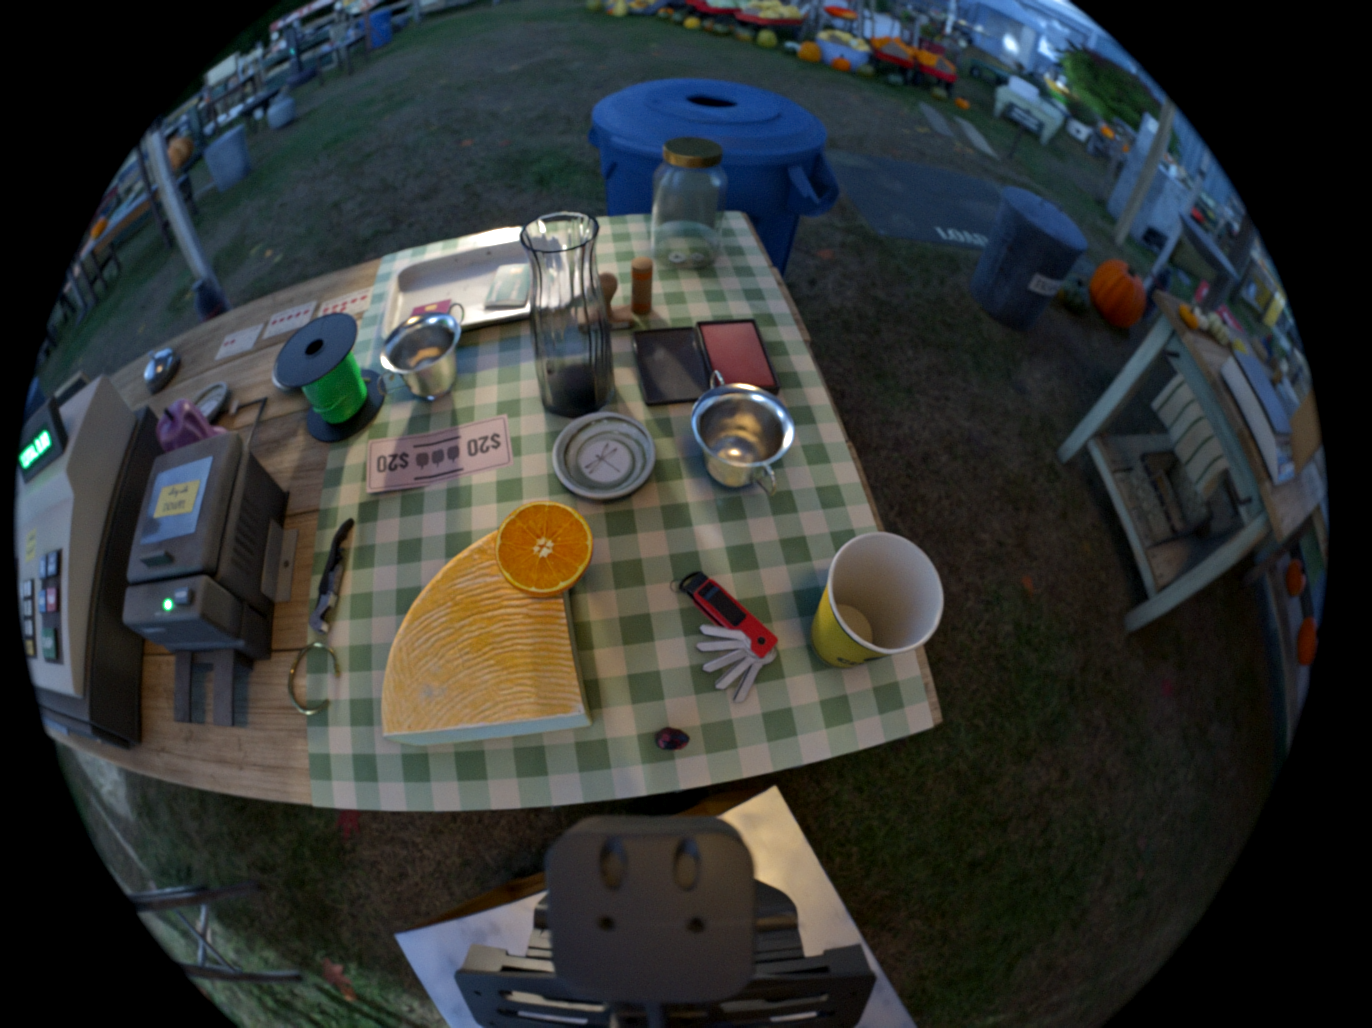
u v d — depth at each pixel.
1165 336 0.965
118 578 0.376
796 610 0.487
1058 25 6.789
